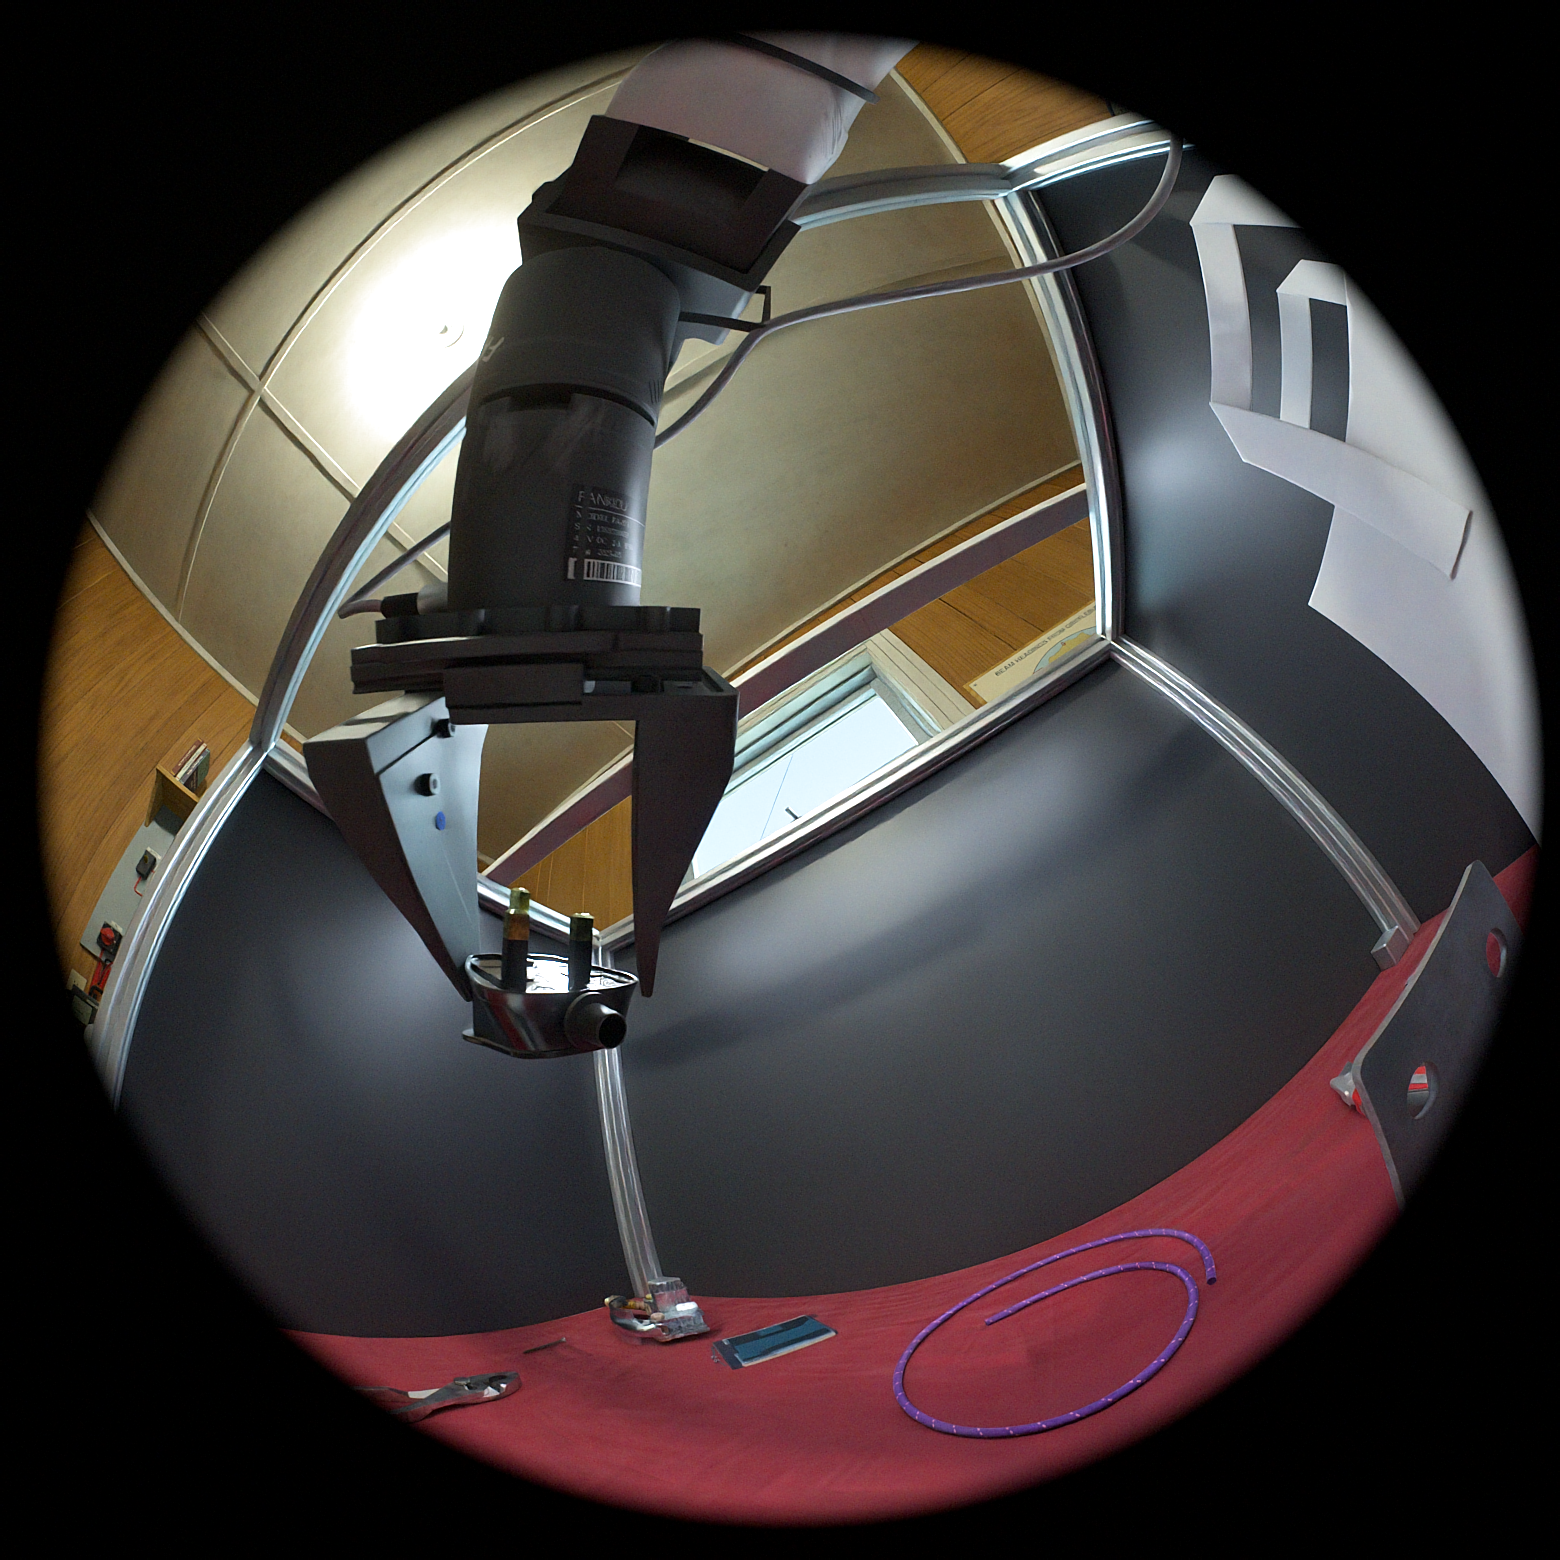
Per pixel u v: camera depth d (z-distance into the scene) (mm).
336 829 309
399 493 173
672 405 948
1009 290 753
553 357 57
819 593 1531
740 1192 323
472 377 144
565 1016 77
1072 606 947
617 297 55
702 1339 147
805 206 110
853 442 1157
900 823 512
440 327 463
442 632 69
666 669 83
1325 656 166
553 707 71
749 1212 304
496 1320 114
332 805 59
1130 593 396
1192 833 315
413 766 77
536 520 73
